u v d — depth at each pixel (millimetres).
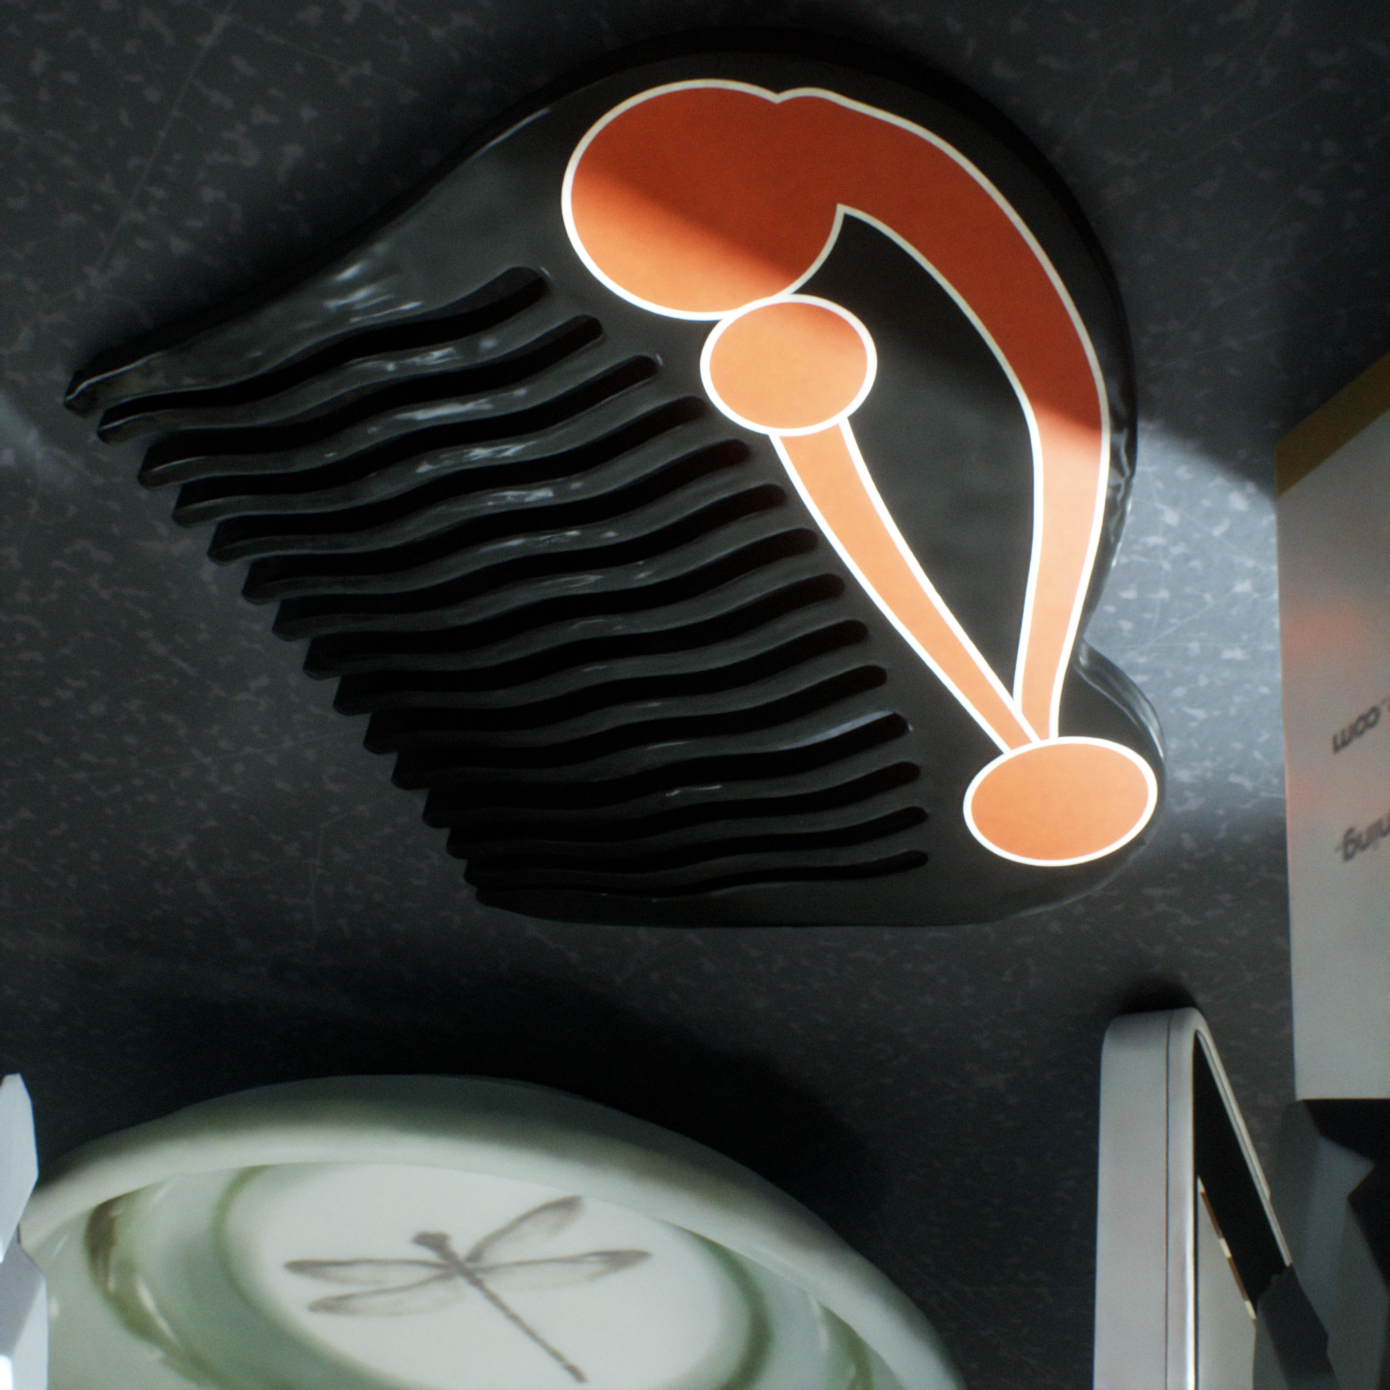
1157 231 176
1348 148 170
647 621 197
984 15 166
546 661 205
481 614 200
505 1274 266
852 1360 263
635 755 208
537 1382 282
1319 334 181
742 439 183
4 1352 106
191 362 187
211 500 198
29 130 181
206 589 212
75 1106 270
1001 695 199
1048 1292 274
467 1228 261
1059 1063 245
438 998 249
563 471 188
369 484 192
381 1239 265
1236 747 212
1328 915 158
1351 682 167
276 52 174
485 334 179
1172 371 185
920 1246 270
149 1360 279
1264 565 197
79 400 194
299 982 249
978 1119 253
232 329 183
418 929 241
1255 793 215
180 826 234
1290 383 184
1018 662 197
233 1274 272
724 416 182
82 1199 236
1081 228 175
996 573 191
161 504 206
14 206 186
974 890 214
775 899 219
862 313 176
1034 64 168
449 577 197
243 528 202
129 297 191
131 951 249
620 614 197
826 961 238
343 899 239
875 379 180
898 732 203
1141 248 178
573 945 240
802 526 189
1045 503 187
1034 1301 275
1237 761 213
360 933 243
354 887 238
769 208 171
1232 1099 243
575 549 192
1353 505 176
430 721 214
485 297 187
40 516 208
